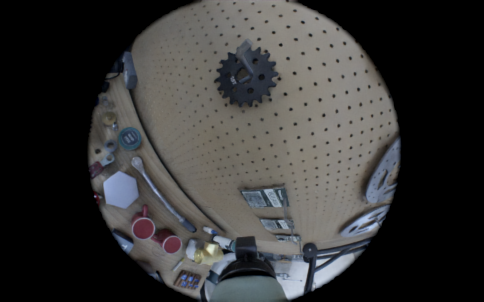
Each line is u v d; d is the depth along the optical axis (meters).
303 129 0.143
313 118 0.130
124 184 0.178
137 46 0.137
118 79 0.197
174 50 0.133
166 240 0.217
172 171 0.398
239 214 0.337
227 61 0.114
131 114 0.272
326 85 0.101
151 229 0.195
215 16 0.086
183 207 0.407
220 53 0.123
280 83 0.124
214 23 0.094
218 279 0.059
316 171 0.167
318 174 0.168
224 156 0.221
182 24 0.098
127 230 0.159
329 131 0.129
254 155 0.195
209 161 0.245
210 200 0.354
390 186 0.090
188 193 0.448
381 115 0.076
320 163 0.157
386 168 0.086
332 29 0.055
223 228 0.569
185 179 0.382
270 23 0.080
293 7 0.054
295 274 0.997
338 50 0.068
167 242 0.216
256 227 0.360
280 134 0.160
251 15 0.078
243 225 0.386
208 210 0.468
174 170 0.384
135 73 0.194
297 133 0.150
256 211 0.291
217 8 0.076
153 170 0.334
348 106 0.103
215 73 0.142
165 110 0.218
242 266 0.064
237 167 0.224
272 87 0.130
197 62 0.139
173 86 0.177
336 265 0.757
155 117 0.246
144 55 0.151
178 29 0.105
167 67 0.157
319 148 0.147
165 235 0.236
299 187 0.196
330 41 0.066
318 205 0.204
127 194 0.177
